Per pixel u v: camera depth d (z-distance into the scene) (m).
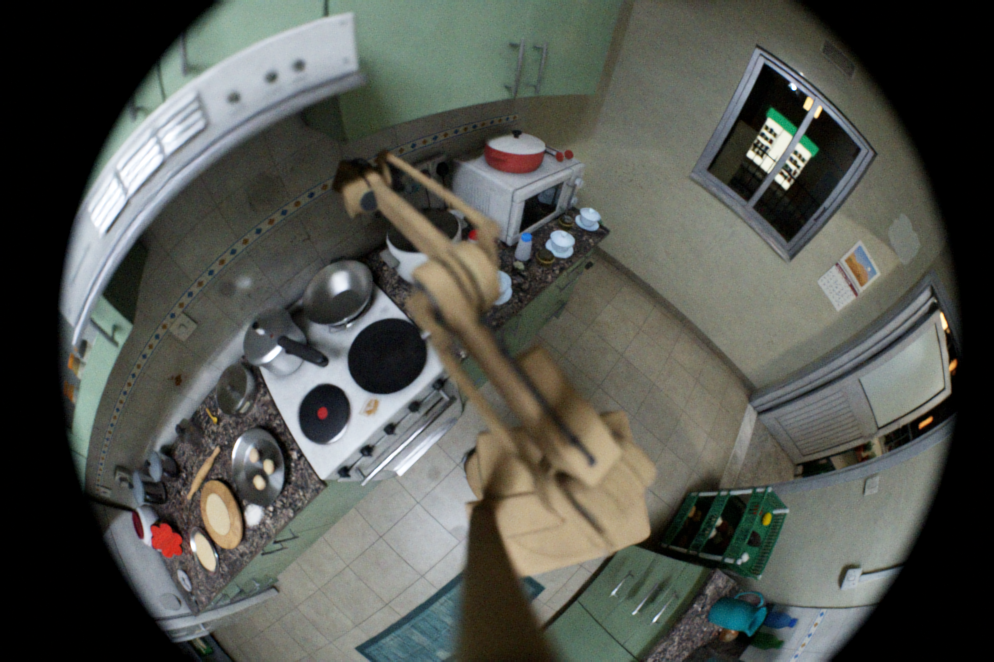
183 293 0.401
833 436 1.144
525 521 0.476
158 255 0.268
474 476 1.233
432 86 0.402
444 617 1.026
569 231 1.171
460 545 1.266
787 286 1.232
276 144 0.419
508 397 0.360
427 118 0.731
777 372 1.619
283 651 0.534
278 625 0.673
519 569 0.432
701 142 1.124
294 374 0.733
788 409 1.495
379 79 0.313
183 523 0.351
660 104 1.117
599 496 0.310
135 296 0.169
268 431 0.638
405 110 0.411
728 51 0.538
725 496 1.096
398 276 0.953
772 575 0.561
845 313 0.895
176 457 0.467
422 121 0.728
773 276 1.289
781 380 1.582
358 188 0.418
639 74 1.036
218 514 0.426
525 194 0.857
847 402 0.960
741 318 1.682
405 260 0.810
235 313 0.622
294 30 0.088
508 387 0.332
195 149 0.104
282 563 0.779
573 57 0.545
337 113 0.324
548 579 1.211
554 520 0.481
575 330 1.980
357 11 0.157
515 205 0.879
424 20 0.247
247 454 0.583
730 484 1.536
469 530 0.330
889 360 0.540
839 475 0.563
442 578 1.155
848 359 0.899
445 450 1.509
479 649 0.063
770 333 1.525
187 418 0.550
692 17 0.485
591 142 1.655
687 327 2.149
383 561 1.148
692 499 1.346
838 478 0.559
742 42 0.422
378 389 0.743
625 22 0.747
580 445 0.313
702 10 0.398
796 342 1.355
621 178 1.718
